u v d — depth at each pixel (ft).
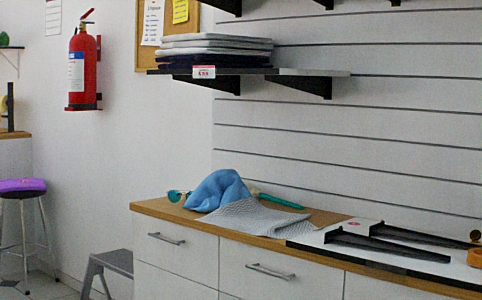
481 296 3.705
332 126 6.117
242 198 6.180
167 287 6.185
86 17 9.452
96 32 9.260
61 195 10.579
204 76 5.668
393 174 5.655
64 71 10.109
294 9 6.315
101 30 9.150
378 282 4.325
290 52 6.415
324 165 6.237
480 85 4.931
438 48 5.181
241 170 7.116
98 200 9.641
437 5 5.135
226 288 5.525
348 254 4.444
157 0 8.027
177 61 6.068
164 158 8.259
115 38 8.882
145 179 8.629
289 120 6.518
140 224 6.418
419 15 5.278
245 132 7.010
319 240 4.846
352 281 4.494
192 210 6.161
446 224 5.291
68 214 10.455
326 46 6.069
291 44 6.396
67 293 10.369
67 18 9.913
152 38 8.166
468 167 5.088
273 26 6.549
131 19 8.547
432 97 5.279
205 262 5.702
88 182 9.820
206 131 7.589
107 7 8.983
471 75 4.981
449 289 3.874
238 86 7.009
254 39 6.259
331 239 4.701
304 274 4.832
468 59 4.984
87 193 9.880
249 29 6.810
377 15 5.598
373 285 4.359
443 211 5.303
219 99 7.337
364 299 4.427
